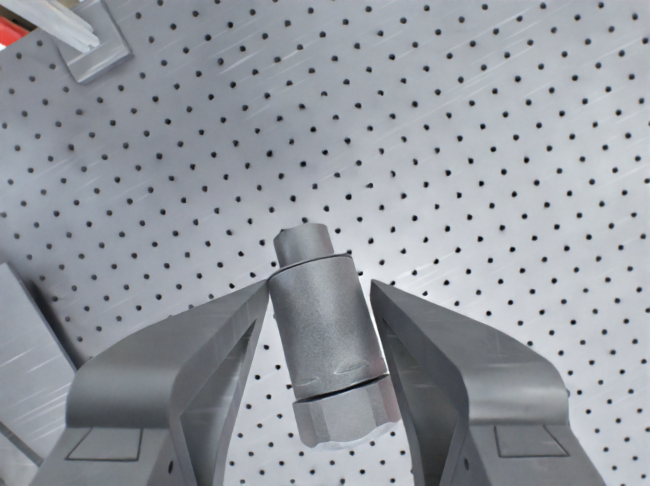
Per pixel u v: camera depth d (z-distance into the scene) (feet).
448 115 1.230
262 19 1.175
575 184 1.222
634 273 1.253
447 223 1.242
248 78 1.196
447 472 0.258
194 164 1.255
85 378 0.225
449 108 1.199
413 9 1.166
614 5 1.157
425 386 0.357
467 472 0.226
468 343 0.271
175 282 1.275
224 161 1.227
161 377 0.227
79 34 1.071
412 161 1.258
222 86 1.200
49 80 1.203
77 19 1.073
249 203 1.242
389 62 1.185
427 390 0.354
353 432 0.380
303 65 1.189
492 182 1.224
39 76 1.202
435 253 1.254
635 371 1.293
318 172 1.227
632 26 1.164
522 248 1.248
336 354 0.404
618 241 1.242
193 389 0.254
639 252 1.245
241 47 1.194
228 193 1.239
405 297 0.387
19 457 1.231
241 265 1.266
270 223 1.248
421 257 1.256
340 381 0.396
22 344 1.217
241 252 1.301
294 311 0.426
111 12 1.177
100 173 1.236
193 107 1.208
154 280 1.275
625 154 1.209
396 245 1.252
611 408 1.309
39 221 1.257
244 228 1.251
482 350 0.258
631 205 1.228
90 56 1.156
